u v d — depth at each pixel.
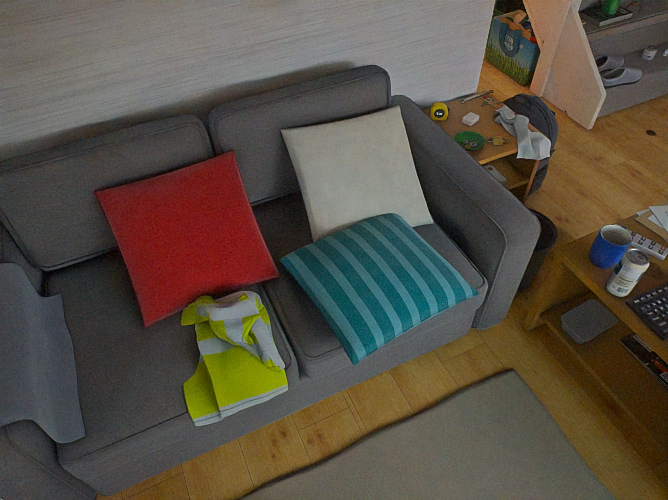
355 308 1.281
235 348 1.311
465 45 1.964
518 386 1.693
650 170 2.443
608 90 2.602
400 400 1.682
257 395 1.273
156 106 1.591
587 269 1.469
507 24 2.915
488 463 1.530
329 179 1.500
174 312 1.417
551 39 2.686
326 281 1.342
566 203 2.304
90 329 1.402
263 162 1.579
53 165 1.349
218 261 1.401
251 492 1.490
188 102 1.628
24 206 1.363
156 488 1.517
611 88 2.608
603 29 2.629
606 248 1.406
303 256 1.429
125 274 1.536
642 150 2.551
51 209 1.392
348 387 1.635
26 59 1.344
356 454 1.557
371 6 1.674
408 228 1.487
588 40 2.594
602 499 1.448
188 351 1.335
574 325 1.730
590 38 2.590
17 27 1.285
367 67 1.618
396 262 1.357
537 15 2.736
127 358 1.330
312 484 1.502
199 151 1.491
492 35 3.091
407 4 1.728
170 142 1.432
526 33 2.820
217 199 1.417
